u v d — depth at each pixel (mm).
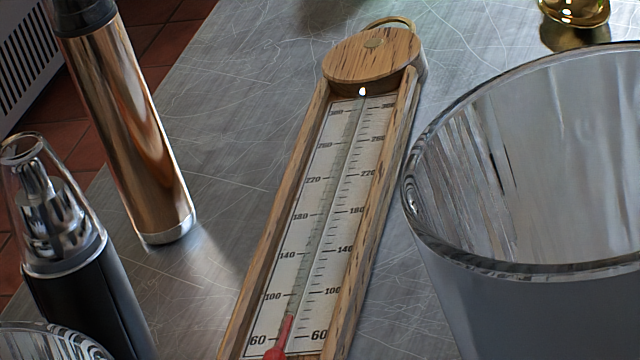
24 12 2762
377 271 602
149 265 649
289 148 692
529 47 704
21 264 489
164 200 646
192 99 753
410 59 694
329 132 679
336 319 561
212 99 747
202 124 731
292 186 645
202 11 2980
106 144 633
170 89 767
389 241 615
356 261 587
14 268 2436
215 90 754
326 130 681
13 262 2451
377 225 616
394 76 691
